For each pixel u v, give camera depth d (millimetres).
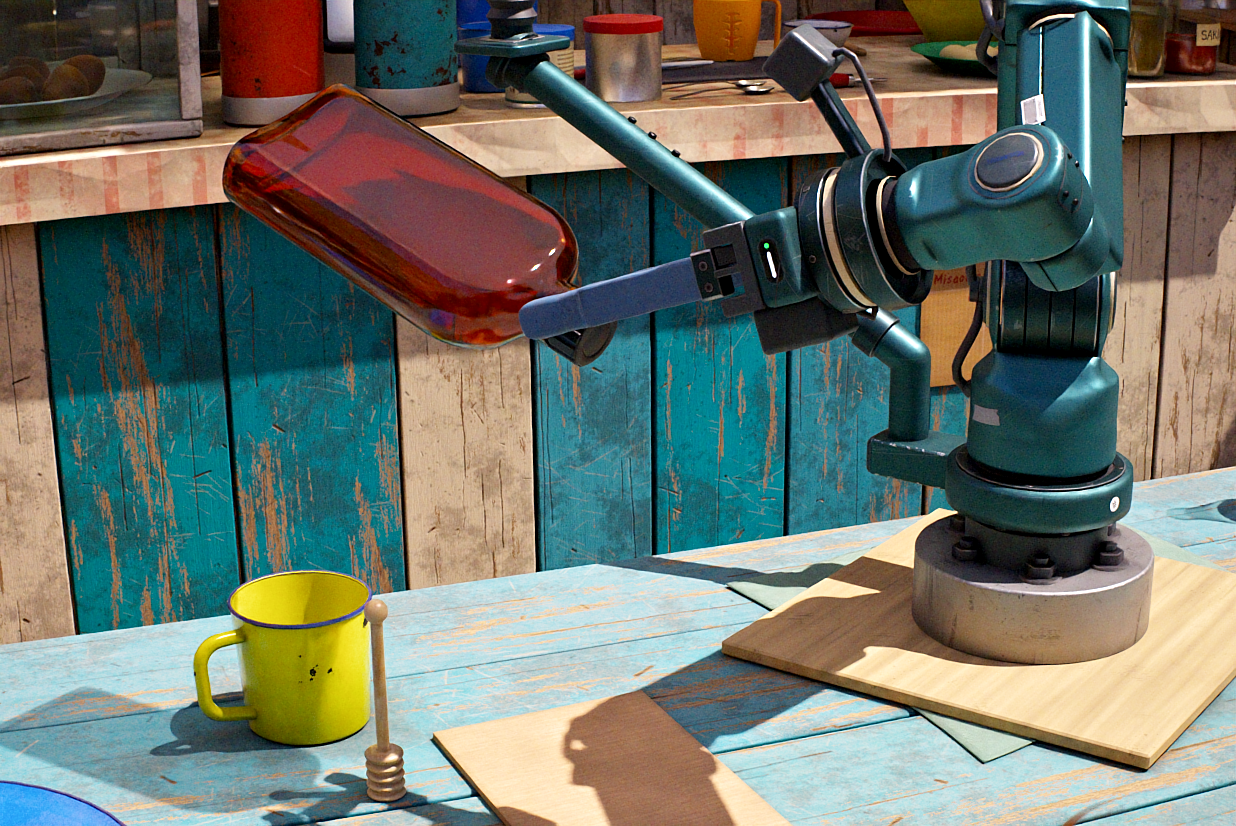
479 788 1026
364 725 1100
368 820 1001
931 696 1109
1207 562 1312
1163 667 1136
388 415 2165
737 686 1150
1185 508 1418
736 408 2309
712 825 986
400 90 2096
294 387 2118
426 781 1041
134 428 2069
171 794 1024
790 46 839
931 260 836
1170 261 2465
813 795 1023
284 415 2123
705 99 2206
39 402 2024
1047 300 1116
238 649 1077
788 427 2344
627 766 1048
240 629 1065
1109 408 1140
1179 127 2373
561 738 1080
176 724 1103
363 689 1091
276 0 2033
